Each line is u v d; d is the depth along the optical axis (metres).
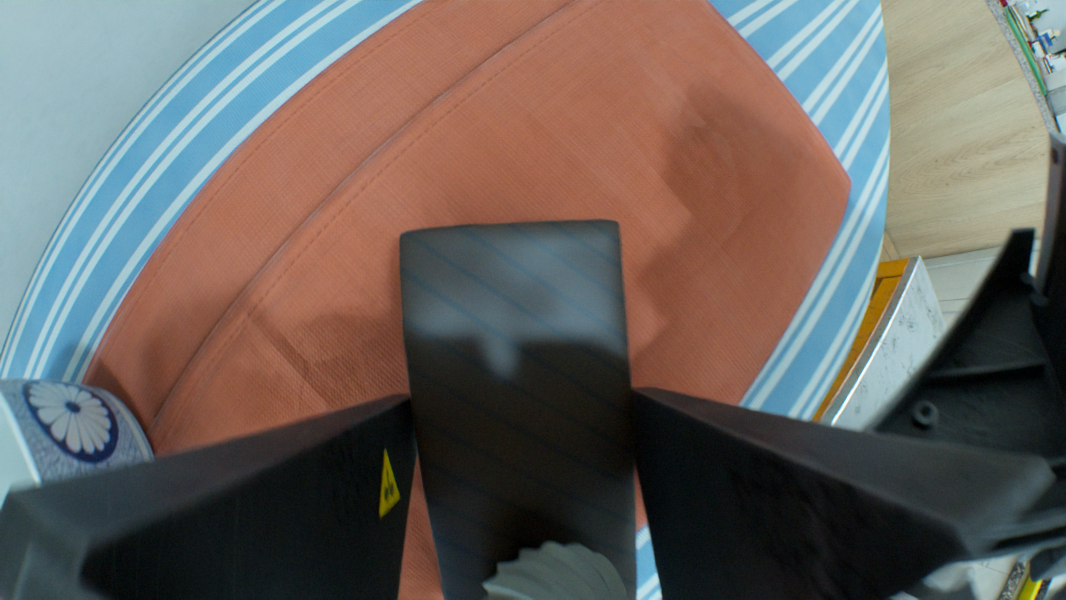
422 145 0.133
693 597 0.057
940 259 1.135
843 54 0.190
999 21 0.422
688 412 0.068
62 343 0.098
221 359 0.114
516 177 0.139
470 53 0.140
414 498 0.126
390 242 0.130
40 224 0.101
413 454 0.099
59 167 0.097
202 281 0.116
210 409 0.111
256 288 0.120
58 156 0.093
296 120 0.126
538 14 0.147
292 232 0.125
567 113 0.144
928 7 0.607
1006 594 0.280
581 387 0.095
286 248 0.123
